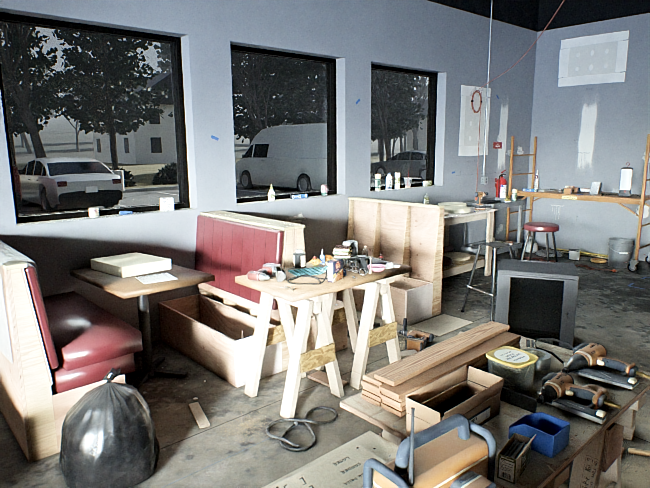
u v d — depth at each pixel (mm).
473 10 6870
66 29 3852
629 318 4947
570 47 7702
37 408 2743
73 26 3846
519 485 1374
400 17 5961
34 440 2754
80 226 3935
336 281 3279
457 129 6982
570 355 2212
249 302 4051
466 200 7349
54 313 3427
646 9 6924
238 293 4064
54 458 2791
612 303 5412
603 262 7223
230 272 4146
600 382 1960
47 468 2705
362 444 1493
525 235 8609
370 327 3548
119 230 4136
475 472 1154
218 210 4686
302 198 5388
